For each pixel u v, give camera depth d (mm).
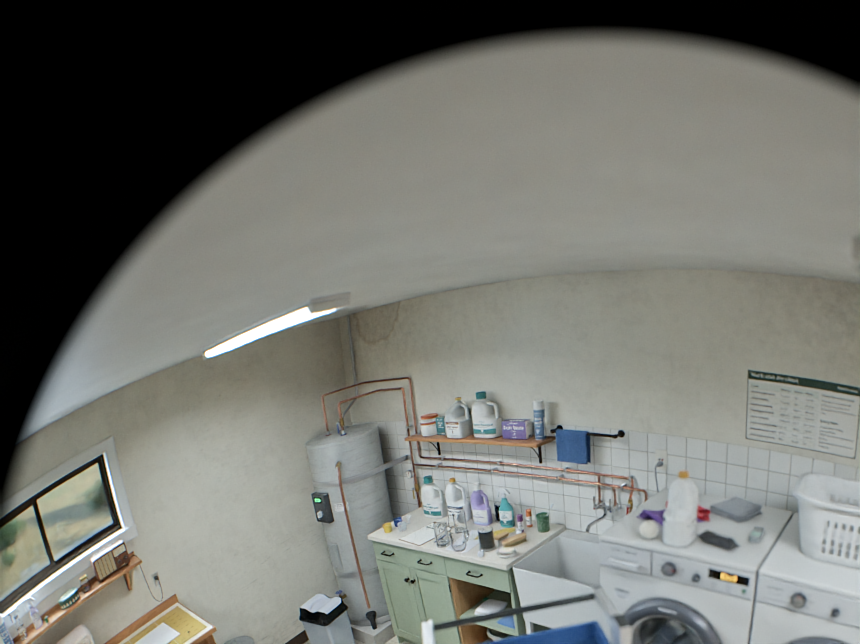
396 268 1295
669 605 2333
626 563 2348
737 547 2187
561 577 3487
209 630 2623
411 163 382
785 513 2556
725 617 2268
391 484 4045
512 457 3364
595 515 3298
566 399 2966
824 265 1420
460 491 3518
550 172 503
